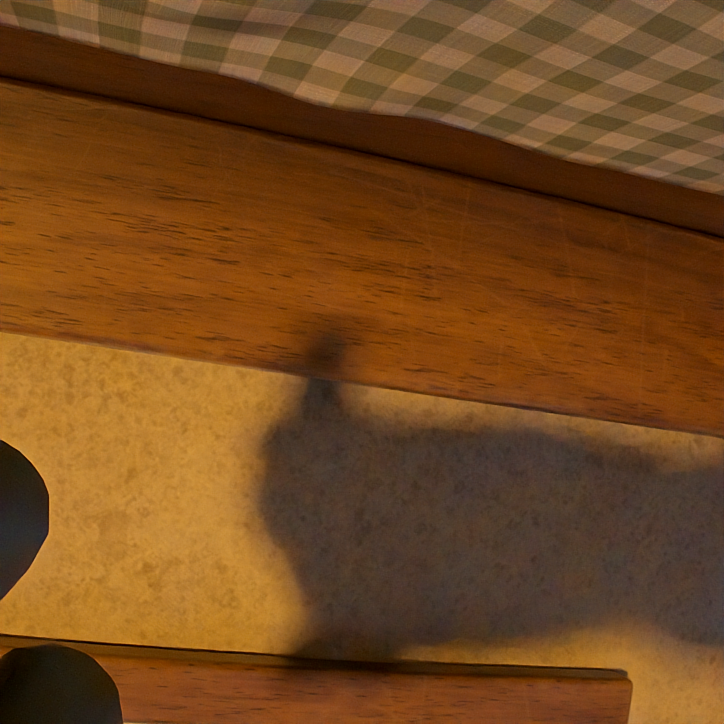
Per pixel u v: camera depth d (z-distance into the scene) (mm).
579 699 351
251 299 297
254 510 330
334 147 307
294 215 301
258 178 298
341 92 247
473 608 356
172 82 265
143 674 301
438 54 219
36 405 307
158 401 320
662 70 210
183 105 285
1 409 304
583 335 334
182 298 290
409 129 282
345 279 307
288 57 232
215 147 293
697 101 225
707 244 352
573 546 370
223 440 327
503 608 360
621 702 357
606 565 375
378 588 344
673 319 347
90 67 260
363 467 343
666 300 346
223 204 294
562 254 332
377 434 345
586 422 372
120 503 316
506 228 325
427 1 192
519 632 362
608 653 375
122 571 316
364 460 343
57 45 245
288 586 334
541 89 232
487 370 322
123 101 286
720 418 353
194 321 291
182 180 290
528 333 327
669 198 316
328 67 235
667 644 384
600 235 337
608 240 338
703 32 188
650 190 310
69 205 279
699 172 277
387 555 346
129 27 222
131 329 285
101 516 314
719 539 393
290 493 334
